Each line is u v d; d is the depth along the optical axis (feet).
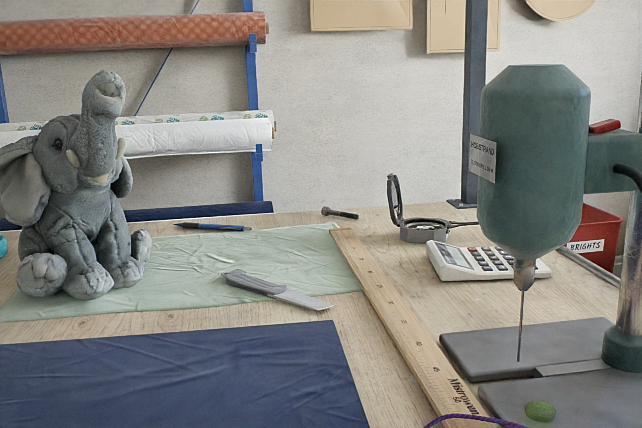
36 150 2.330
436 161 8.916
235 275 2.536
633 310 1.662
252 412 1.575
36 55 7.772
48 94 7.916
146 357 1.881
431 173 8.953
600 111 9.083
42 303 2.376
